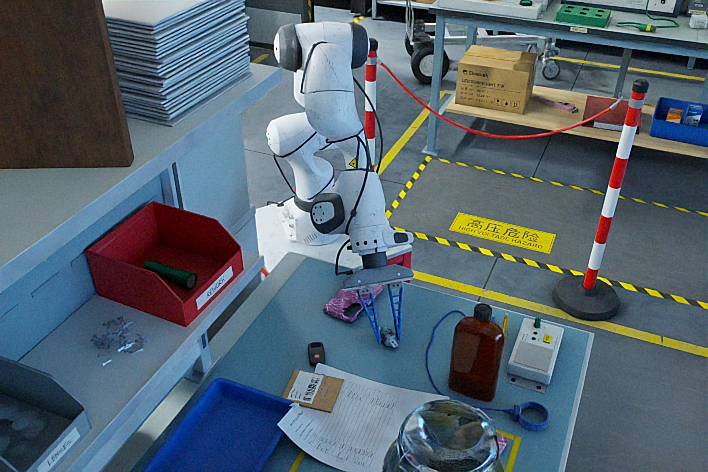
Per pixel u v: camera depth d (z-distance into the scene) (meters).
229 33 0.830
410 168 3.640
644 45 3.048
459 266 2.947
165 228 1.121
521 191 3.441
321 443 1.239
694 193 3.437
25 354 0.941
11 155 0.683
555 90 3.983
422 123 4.080
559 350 1.439
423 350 1.438
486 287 2.832
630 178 3.557
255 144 3.860
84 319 0.998
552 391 1.347
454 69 4.774
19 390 0.854
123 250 1.065
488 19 3.226
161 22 0.716
